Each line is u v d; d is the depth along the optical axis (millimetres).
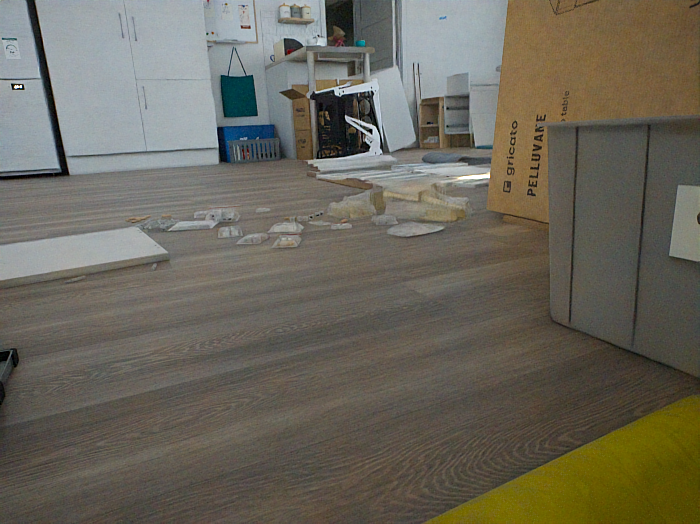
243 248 1110
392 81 4726
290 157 4616
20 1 3454
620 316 534
